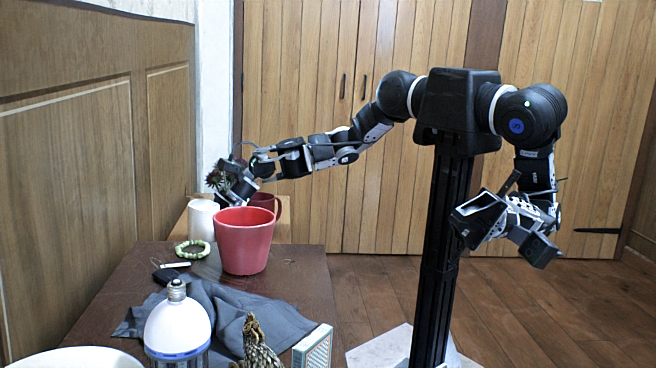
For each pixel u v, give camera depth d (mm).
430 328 1144
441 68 987
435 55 2814
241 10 2655
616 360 2193
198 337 455
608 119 3015
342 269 2907
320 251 973
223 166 1174
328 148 1235
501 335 2330
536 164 923
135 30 975
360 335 2257
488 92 937
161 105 1208
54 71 635
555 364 2136
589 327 2449
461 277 2902
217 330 660
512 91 947
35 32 583
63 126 667
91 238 782
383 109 1114
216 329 666
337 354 654
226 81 2711
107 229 855
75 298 728
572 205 3154
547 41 2849
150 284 803
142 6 1018
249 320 512
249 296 783
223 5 2603
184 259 900
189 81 1561
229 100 2757
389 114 1110
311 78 2787
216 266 881
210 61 2675
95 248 801
